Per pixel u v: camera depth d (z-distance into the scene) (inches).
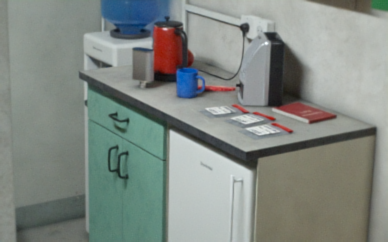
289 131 116.94
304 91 133.21
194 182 123.35
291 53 134.57
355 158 120.45
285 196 115.26
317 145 116.05
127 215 142.14
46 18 165.23
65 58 169.38
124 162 140.51
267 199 113.70
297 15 132.17
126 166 140.12
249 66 127.62
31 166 171.24
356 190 122.12
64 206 177.36
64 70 169.90
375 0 110.31
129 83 140.13
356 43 122.39
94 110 147.05
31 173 171.61
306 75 132.31
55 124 171.75
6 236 24.84
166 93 134.92
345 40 124.16
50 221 176.49
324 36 127.75
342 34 124.51
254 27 138.52
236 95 134.71
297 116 123.21
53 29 166.55
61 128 172.67
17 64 164.42
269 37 132.63
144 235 138.18
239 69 141.52
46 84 168.60
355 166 120.84
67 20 167.63
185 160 124.58
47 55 167.22
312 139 115.31
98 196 150.27
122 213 143.59
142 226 138.33
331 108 128.60
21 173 170.46
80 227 175.36
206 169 120.28
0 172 24.25
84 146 176.44
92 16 170.23
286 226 116.70
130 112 136.54
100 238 151.88
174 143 126.49
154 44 141.83
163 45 140.84
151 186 134.12
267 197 113.62
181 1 158.63
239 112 125.29
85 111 164.50
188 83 131.75
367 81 121.59
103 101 143.80
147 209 136.19
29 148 170.05
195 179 123.02
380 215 123.04
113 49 152.07
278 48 126.62
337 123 122.02
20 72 165.14
